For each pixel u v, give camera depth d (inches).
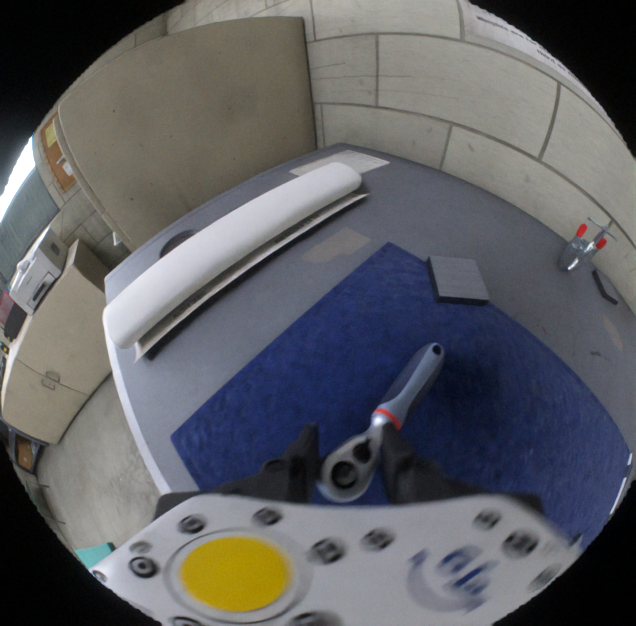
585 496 3.00
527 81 5.00
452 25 4.39
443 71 9.04
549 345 7.20
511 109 8.02
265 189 15.37
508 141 10.20
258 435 6.37
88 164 8.11
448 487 2.33
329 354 7.71
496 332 7.63
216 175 17.92
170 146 12.83
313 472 3.71
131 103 7.52
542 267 9.64
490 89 7.89
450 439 5.85
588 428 4.71
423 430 6.11
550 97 4.55
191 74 9.13
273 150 20.45
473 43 5.09
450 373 6.99
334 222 12.18
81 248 31.81
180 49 6.27
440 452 5.69
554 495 3.84
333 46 11.60
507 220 12.06
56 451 29.37
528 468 4.79
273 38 10.09
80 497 23.79
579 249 7.50
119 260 46.97
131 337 7.45
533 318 7.98
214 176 17.83
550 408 5.70
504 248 10.49
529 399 6.06
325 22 9.00
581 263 8.14
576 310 7.93
